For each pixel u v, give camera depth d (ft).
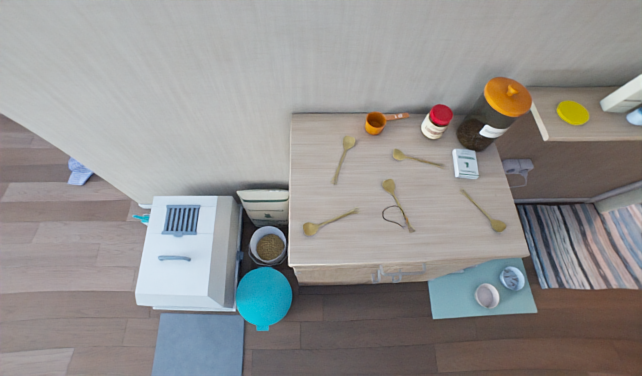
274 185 4.639
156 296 3.659
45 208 5.462
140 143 3.435
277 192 4.401
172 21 1.982
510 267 4.935
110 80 2.470
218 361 4.380
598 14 1.978
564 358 4.436
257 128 3.240
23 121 2.965
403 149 2.820
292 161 2.753
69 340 4.483
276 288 4.032
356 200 2.592
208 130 3.244
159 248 3.875
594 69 2.436
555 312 4.722
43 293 4.787
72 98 2.658
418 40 2.183
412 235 2.457
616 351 4.506
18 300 4.743
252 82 2.590
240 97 2.767
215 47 2.216
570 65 2.387
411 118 2.982
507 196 2.615
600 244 5.216
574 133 2.383
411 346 4.513
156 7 1.876
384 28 2.090
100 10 1.877
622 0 1.905
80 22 1.952
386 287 4.922
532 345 4.505
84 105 2.757
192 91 2.661
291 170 2.713
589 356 4.459
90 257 5.061
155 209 4.117
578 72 2.462
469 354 4.451
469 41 2.176
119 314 4.660
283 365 4.392
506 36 2.124
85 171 5.808
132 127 3.131
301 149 2.809
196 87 2.615
